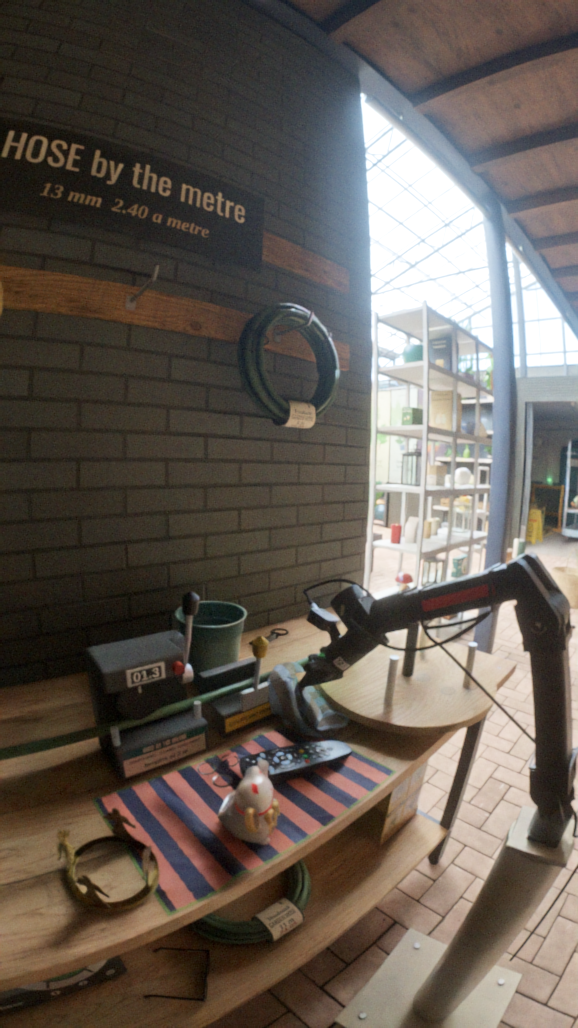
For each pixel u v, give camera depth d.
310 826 0.482
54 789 0.502
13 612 0.778
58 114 0.650
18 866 0.345
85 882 0.309
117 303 0.834
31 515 0.792
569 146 1.345
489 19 0.796
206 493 1.070
